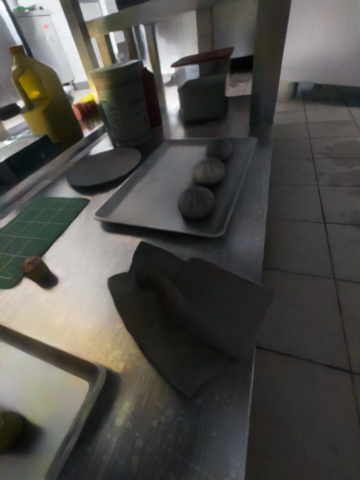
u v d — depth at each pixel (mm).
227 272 307
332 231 587
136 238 401
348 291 466
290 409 349
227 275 305
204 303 285
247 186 456
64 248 418
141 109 680
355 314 432
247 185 458
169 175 547
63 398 236
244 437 190
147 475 185
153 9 618
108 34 738
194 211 385
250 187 451
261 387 376
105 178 600
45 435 216
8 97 2508
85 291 335
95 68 703
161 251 362
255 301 273
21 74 725
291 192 734
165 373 227
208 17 1918
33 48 2696
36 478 195
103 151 713
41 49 2789
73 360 249
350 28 960
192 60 806
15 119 2638
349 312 436
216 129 712
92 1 3025
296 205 685
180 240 377
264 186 445
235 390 215
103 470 191
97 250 397
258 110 732
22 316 323
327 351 396
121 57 3611
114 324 288
